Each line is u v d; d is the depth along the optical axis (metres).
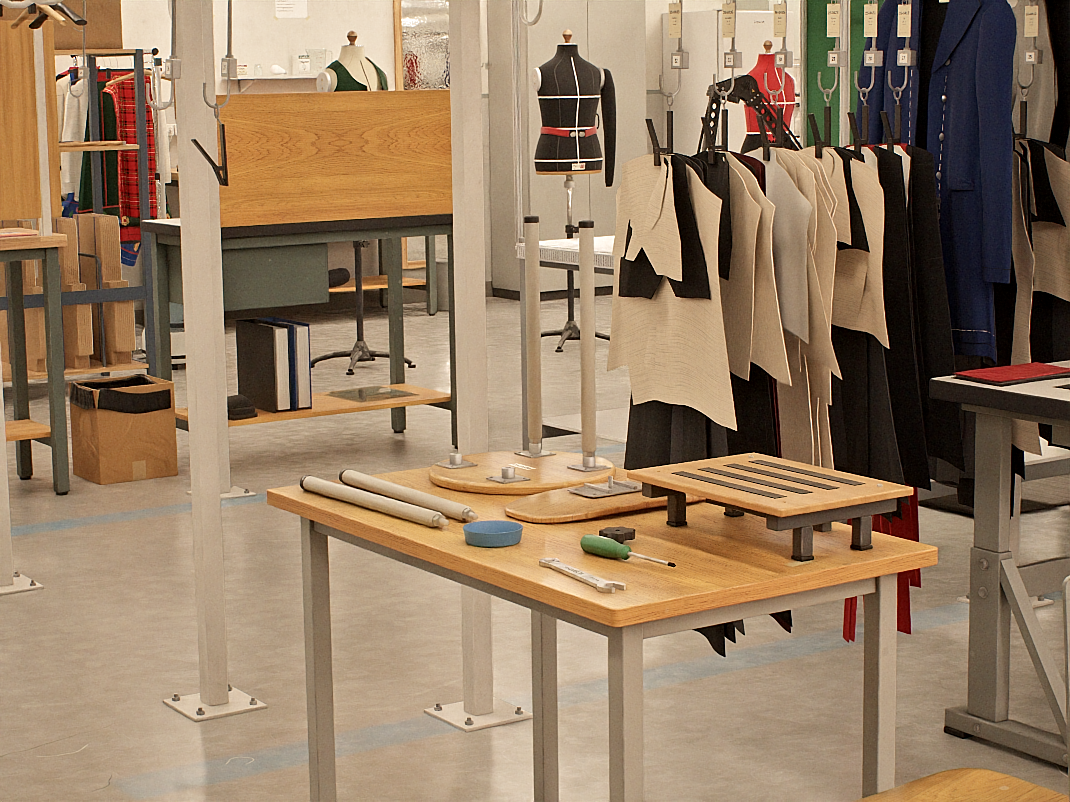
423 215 7.822
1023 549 6.252
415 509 3.254
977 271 4.621
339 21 12.605
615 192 13.314
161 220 7.780
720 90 6.362
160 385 7.544
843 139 5.780
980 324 4.627
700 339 4.265
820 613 5.564
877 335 4.438
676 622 2.847
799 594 2.964
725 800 4.158
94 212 10.057
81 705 4.851
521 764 4.395
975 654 4.465
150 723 4.709
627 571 2.927
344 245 12.807
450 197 7.876
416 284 12.417
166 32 12.001
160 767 4.408
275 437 8.385
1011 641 5.261
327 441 8.276
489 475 3.540
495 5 13.067
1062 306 4.839
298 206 7.529
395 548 3.189
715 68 13.505
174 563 6.251
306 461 7.858
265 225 7.467
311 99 7.506
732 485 3.064
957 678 4.953
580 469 3.565
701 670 5.058
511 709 4.748
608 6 13.114
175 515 6.932
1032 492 7.032
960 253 4.657
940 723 4.618
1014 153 4.709
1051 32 5.034
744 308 4.341
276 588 5.930
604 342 11.116
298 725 4.681
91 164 10.031
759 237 4.287
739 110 13.554
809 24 7.744
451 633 5.428
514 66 7.055
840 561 2.964
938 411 4.650
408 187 7.771
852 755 4.415
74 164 11.129
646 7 13.840
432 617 5.590
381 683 4.993
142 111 9.519
